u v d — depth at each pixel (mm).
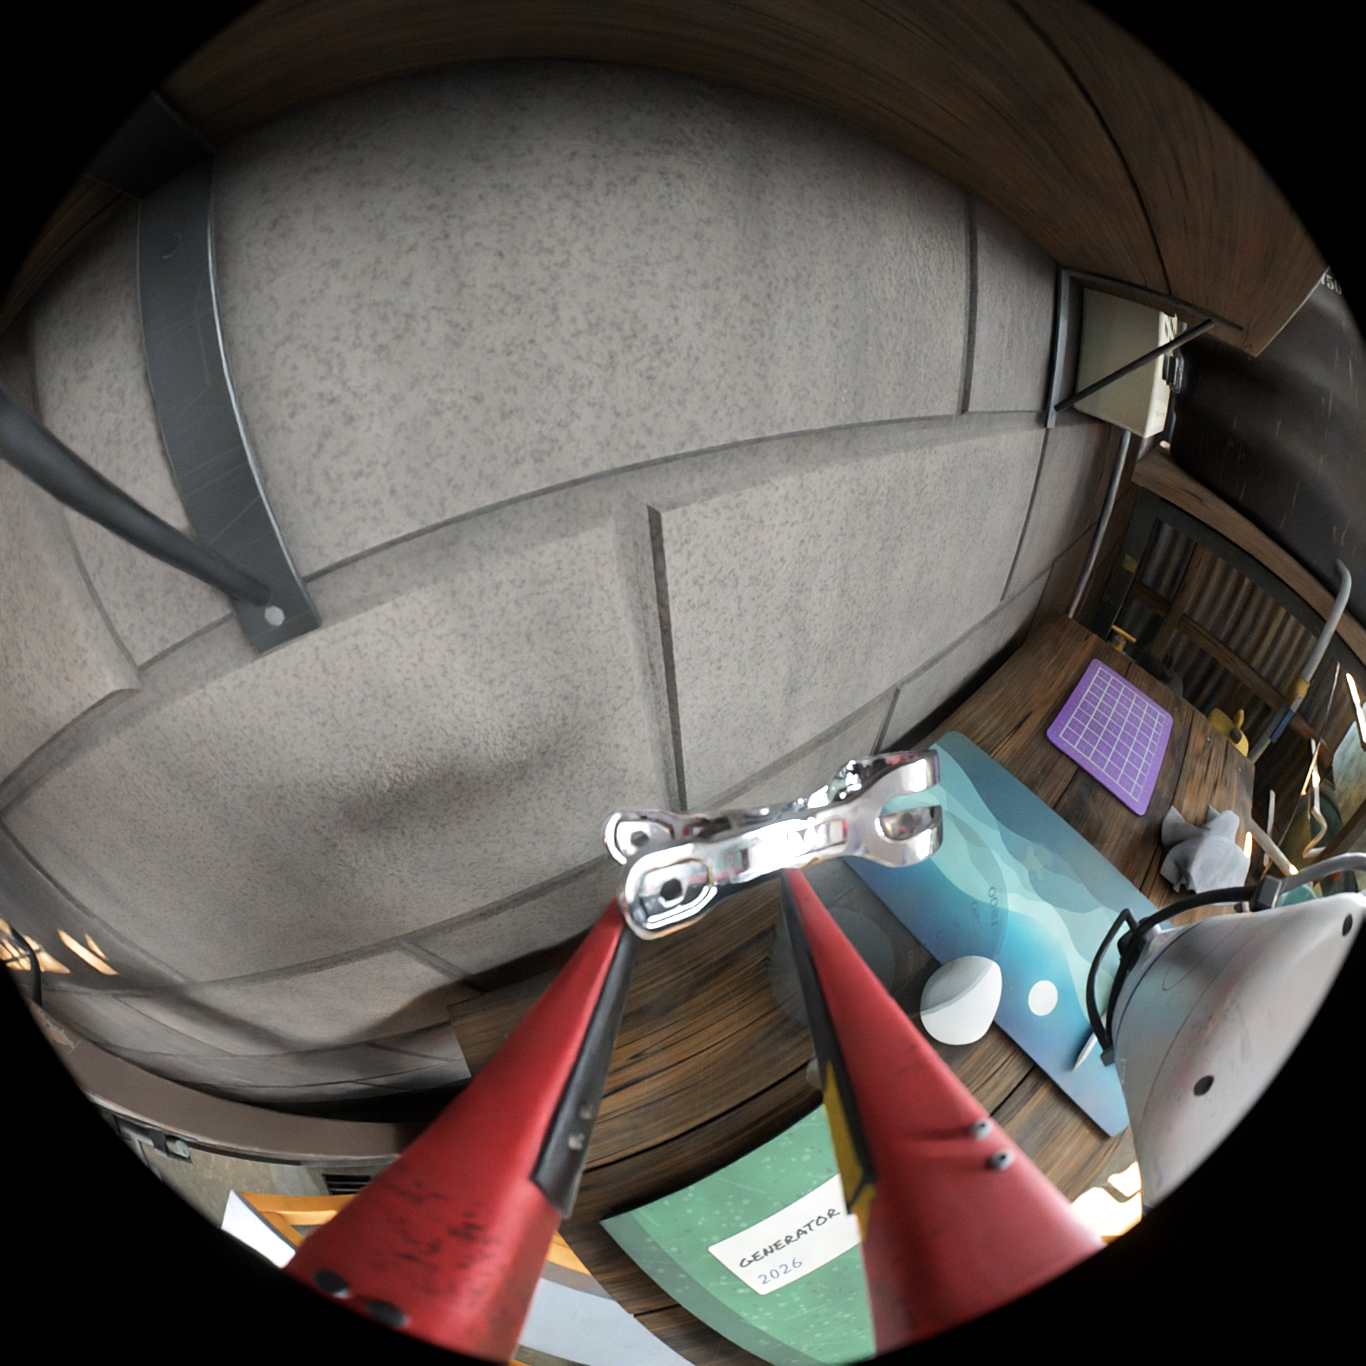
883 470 230
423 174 72
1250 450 311
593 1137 185
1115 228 97
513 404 127
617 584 184
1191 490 448
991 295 204
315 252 70
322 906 182
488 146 75
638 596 198
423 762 176
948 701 522
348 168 59
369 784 166
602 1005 64
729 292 139
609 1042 63
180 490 74
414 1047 348
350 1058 306
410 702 160
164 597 86
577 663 193
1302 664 491
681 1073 230
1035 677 504
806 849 120
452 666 163
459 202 83
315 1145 102
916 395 215
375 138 56
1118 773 355
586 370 133
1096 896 259
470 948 272
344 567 126
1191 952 58
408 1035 323
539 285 110
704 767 285
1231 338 117
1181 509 492
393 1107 554
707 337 146
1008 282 206
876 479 231
